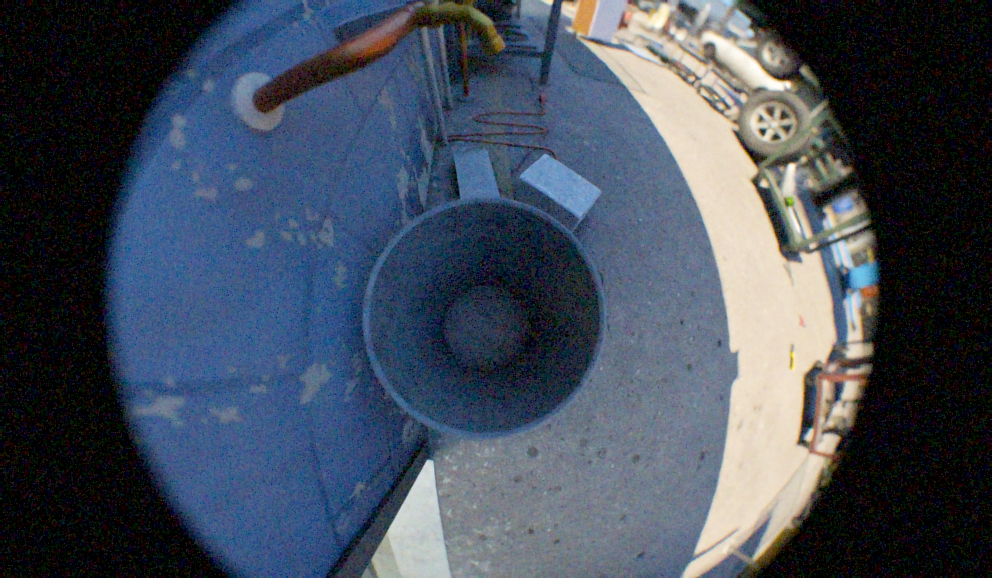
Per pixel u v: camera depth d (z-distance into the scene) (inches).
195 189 2.14
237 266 4.05
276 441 4.49
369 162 12.18
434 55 22.78
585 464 19.70
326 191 8.42
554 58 39.89
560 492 18.86
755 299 24.20
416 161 22.14
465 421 9.26
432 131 27.98
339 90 7.20
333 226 9.40
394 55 11.53
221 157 2.69
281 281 6.09
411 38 13.54
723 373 21.48
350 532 5.94
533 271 16.09
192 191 2.06
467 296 23.95
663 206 27.64
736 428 18.95
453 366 19.04
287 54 3.21
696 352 22.45
